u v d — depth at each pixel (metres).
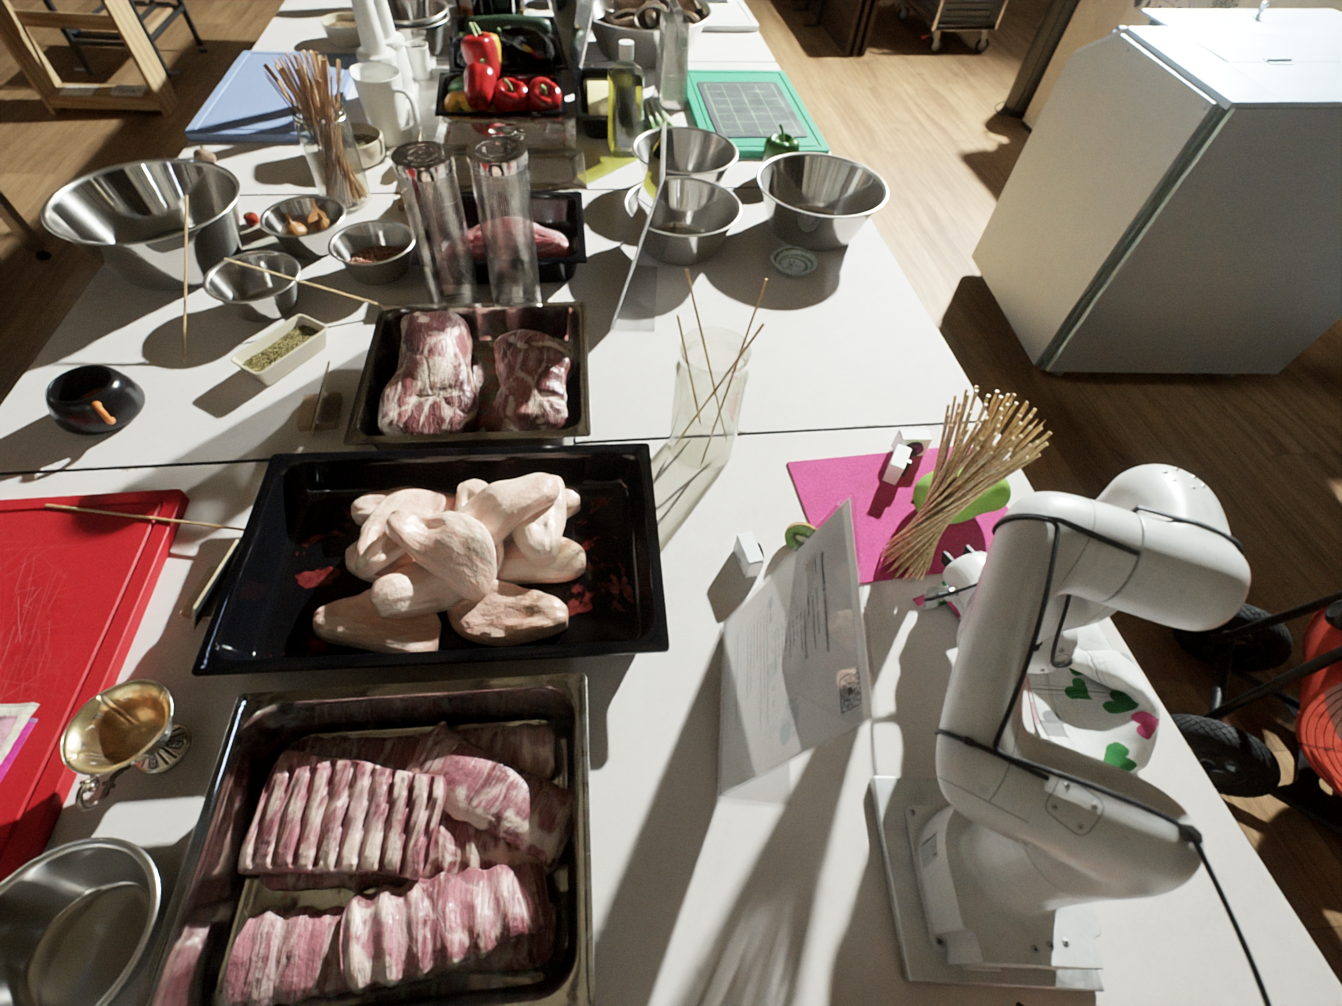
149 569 0.844
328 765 0.684
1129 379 2.313
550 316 1.156
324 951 0.602
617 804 0.711
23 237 2.407
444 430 0.979
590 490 0.974
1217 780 1.403
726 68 2.026
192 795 0.700
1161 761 0.763
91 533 0.874
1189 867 0.442
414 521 0.830
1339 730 1.355
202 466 0.976
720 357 1.175
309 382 1.095
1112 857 0.448
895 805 0.708
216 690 0.770
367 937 0.599
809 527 0.899
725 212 1.372
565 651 0.750
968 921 0.581
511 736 0.732
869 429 1.079
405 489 0.927
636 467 0.941
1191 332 2.107
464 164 1.448
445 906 0.612
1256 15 1.959
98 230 1.240
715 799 0.718
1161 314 2.046
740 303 1.277
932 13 4.146
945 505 0.790
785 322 1.246
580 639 0.826
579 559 0.864
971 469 0.697
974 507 0.905
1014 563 0.512
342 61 1.883
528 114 1.625
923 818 0.696
